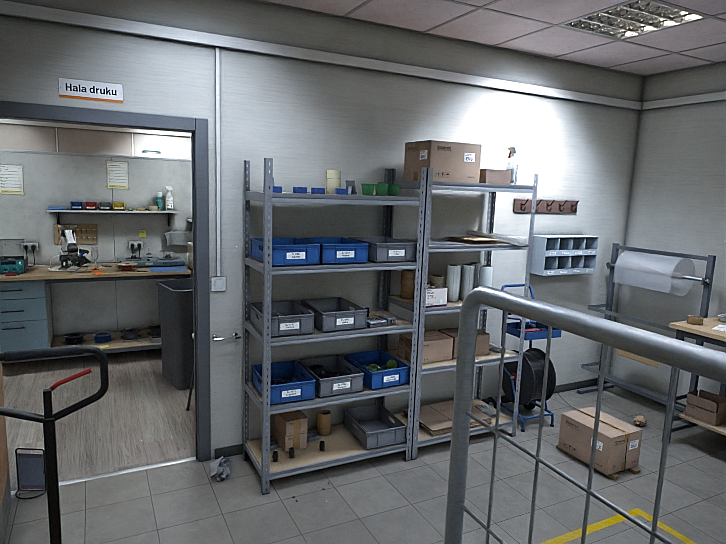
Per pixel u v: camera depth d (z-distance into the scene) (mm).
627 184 4760
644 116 4647
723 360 361
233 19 3046
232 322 3324
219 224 3179
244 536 2674
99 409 4081
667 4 2898
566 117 4307
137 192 5501
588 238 4548
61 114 2737
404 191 3734
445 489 3161
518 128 4103
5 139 8004
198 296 3197
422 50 3624
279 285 3425
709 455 3703
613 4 2937
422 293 3318
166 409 4124
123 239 5511
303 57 3223
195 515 2828
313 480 3206
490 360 3664
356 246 3086
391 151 3638
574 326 472
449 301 3579
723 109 4067
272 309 3312
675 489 3253
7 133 8003
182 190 5696
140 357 5308
